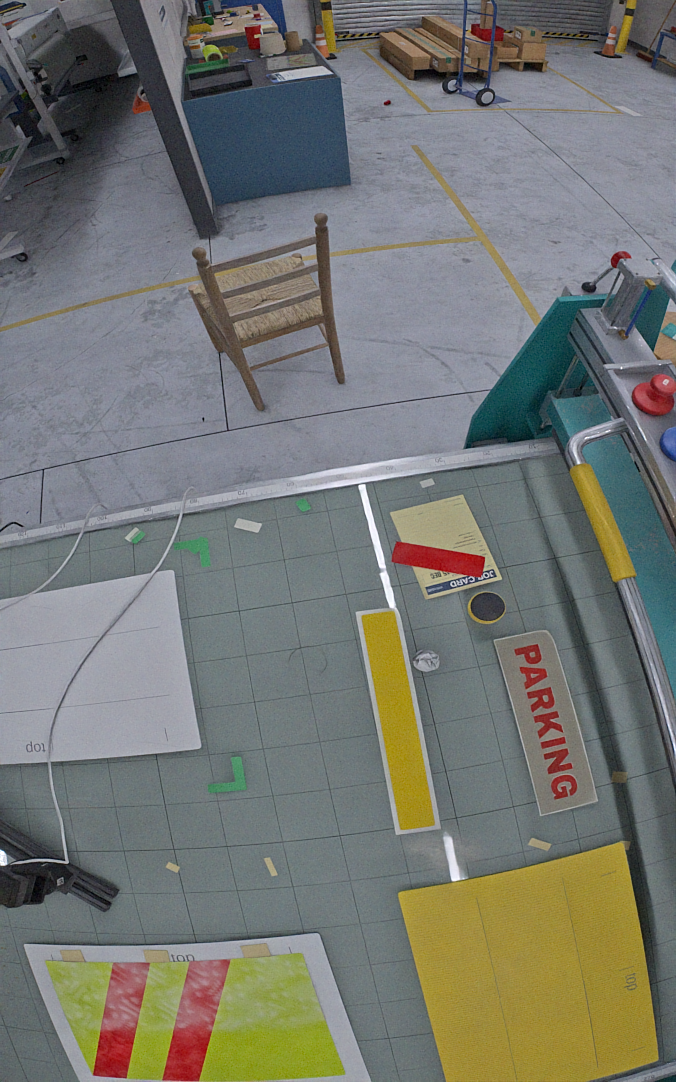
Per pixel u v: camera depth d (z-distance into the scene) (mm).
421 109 3452
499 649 941
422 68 3627
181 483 2167
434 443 2146
